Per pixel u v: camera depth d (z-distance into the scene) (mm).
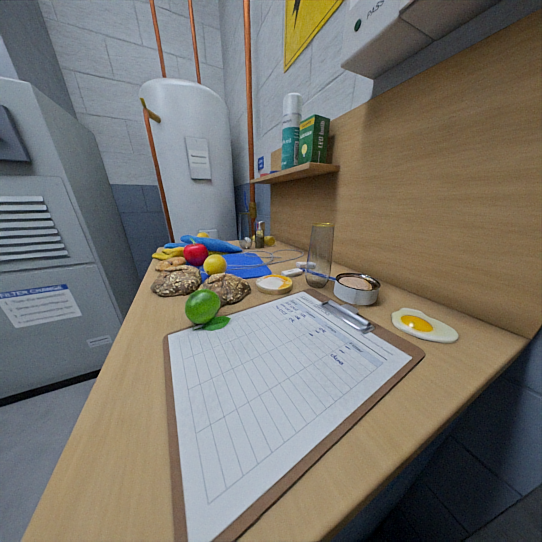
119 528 114
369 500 141
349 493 128
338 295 375
